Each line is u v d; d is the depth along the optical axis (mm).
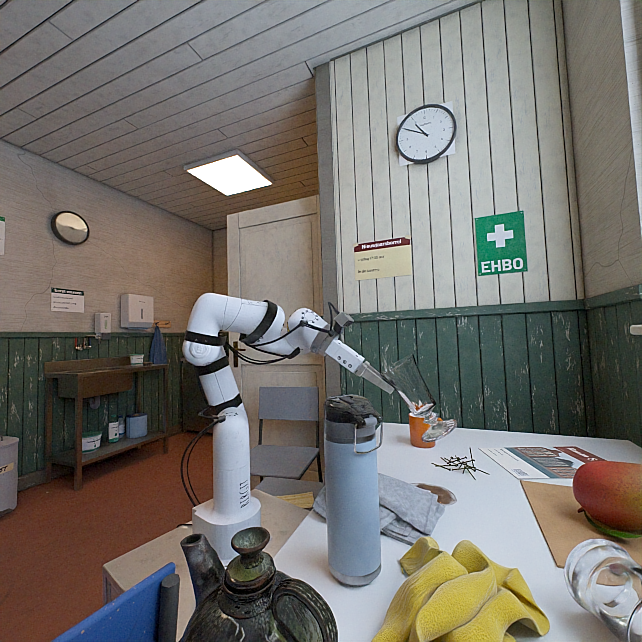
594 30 1134
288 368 2166
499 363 1448
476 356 1485
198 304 686
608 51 1049
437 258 1569
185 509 2076
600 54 1101
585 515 575
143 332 3470
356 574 439
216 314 687
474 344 1490
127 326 3202
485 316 1477
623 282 1036
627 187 983
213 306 686
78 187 2932
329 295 1785
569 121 1379
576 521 574
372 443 462
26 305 2528
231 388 814
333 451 457
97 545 1732
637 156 936
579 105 1290
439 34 1610
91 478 2611
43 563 1602
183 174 3028
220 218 4137
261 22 1605
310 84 2006
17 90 1978
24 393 2488
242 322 703
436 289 1565
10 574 1531
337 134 1807
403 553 511
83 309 2915
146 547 698
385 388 695
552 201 1392
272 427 2191
